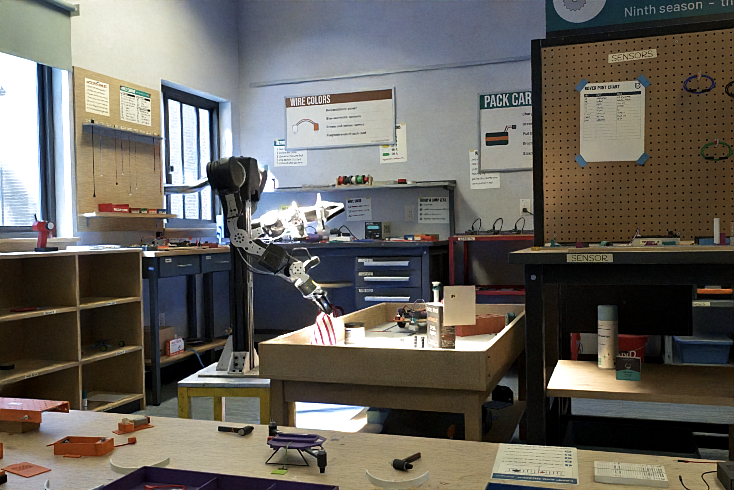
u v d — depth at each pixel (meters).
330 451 0.995
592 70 2.533
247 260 2.510
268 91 5.604
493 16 5.014
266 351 2.283
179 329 4.875
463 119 5.104
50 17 3.759
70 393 3.496
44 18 3.719
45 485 0.824
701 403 1.940
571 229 2.571
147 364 4.042
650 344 4.735
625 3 4.717
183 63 4.957
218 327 5.353
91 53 4.084
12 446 1.049
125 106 4.339
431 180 5.193
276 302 5.632
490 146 5.040
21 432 1.117
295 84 5.526
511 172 5.003
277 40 5.566
